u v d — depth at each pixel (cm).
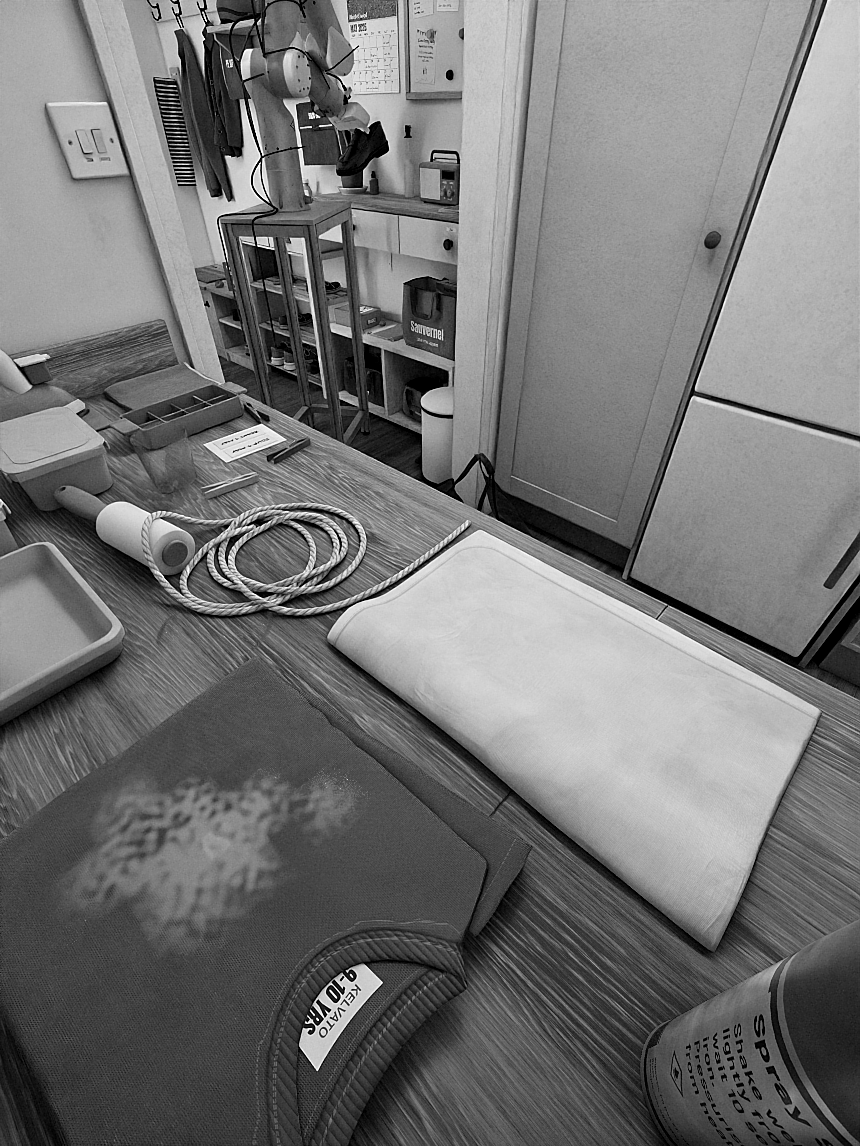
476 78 130.3
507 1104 26.5
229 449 77.1
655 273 133.1
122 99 77.5
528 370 172.8
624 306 142.2
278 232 182.6
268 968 28.7
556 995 29.7
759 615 158.2
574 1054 27.9
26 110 72.1
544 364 167.6
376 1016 27.3
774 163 106.9
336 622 48.7
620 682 45.0
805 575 143.1
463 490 210.1
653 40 111.4
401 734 42.2
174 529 54.8
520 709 41.4
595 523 184.1
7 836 34.0
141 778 36.8
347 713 43.7
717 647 48.5
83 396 91.2
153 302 94.1
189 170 326.1
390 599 52.5
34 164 75.1
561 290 151.9
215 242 361.6
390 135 229.8
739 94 106.5
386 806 35.2
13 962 28.8
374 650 46.1
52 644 49.1
